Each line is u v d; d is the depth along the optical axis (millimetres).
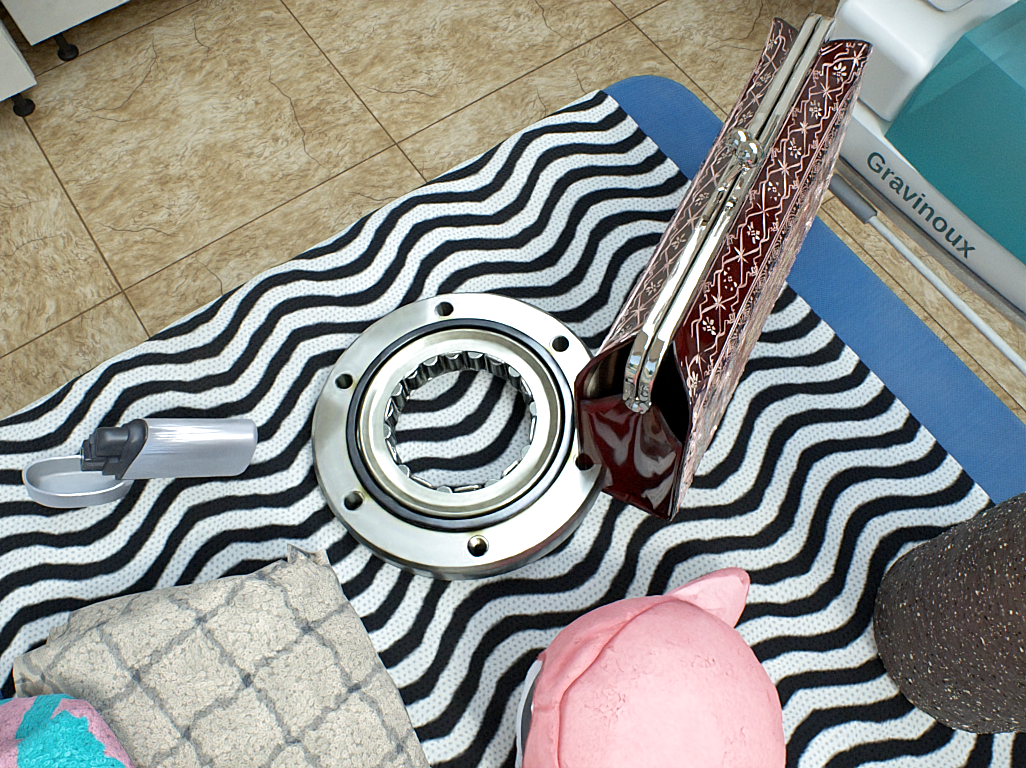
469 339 348
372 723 271
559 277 383
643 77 434
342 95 1561
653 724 230
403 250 388
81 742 235
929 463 346
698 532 335
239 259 1417
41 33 1471
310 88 1568
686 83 1570
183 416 356
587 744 231
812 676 313
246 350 368
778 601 324
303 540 334
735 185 270
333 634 277
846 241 1429
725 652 249
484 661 316
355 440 331
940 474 344
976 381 364
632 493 337
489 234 392
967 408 357
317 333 371
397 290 380
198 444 311
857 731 305
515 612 323
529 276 383
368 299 378
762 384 361
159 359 366
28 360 1342
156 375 363
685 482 307
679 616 255
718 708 233
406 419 355
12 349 1351
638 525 336
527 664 315
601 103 423
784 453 348
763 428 353
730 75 1578
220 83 1574
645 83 430
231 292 383
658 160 409
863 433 352
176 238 1435
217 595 272
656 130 418
